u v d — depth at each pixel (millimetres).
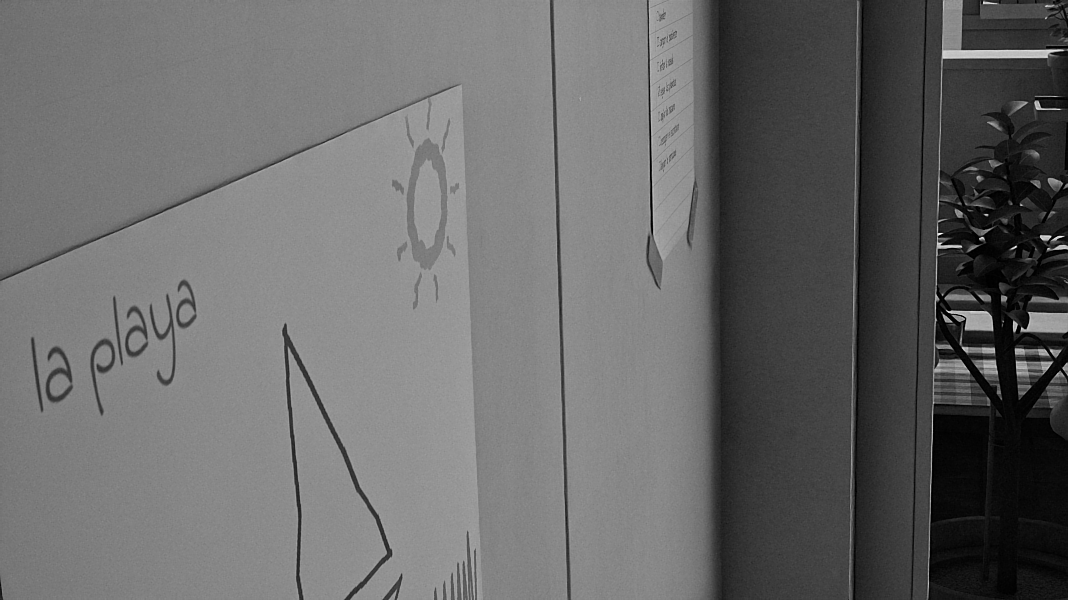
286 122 423
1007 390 2714
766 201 1197
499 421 630
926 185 1224
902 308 1250
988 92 4232
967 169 2888
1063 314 3960
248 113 401
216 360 385
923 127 1215
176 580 369
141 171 349
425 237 534
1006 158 2635
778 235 1201
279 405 421
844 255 1193
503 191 626
